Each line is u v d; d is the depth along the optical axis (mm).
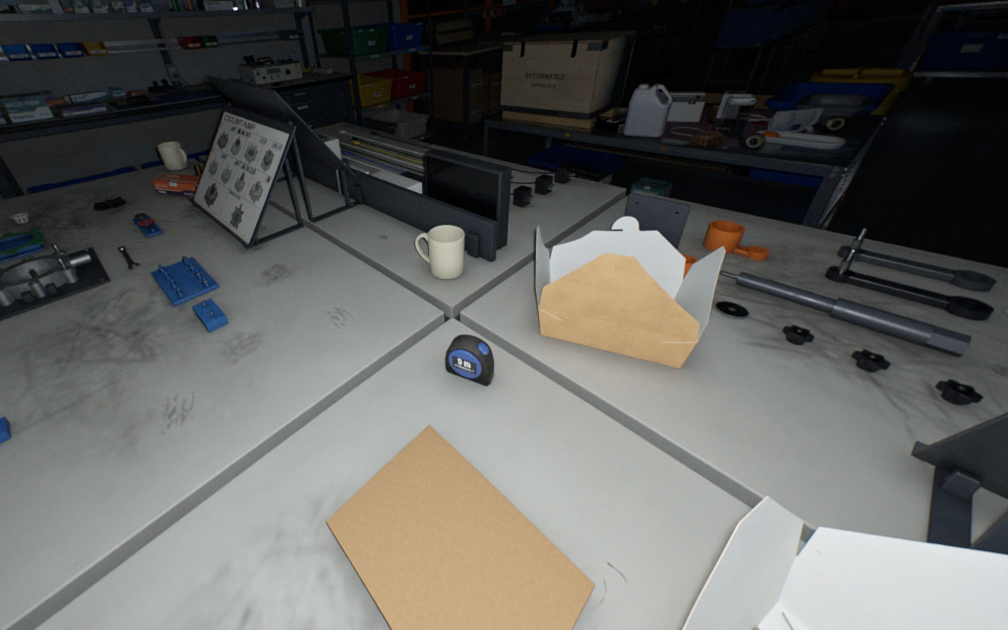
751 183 2677
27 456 606
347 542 454
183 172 1639
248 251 1054
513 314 771
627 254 751
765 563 355
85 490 554
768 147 2046
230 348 750
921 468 515
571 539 460
